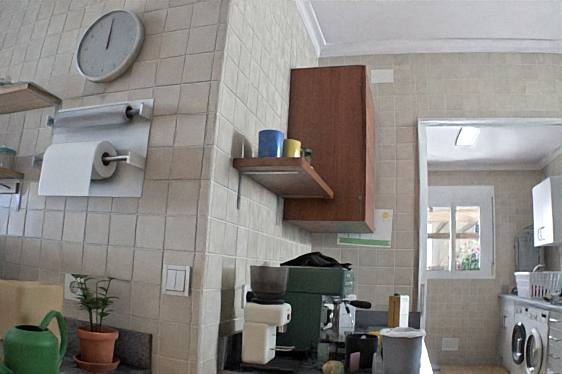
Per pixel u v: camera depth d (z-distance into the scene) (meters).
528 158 4.754
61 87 1.413
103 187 1.257
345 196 1.808
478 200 5.130
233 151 1.329
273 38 1.737
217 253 1.207
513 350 3.870
